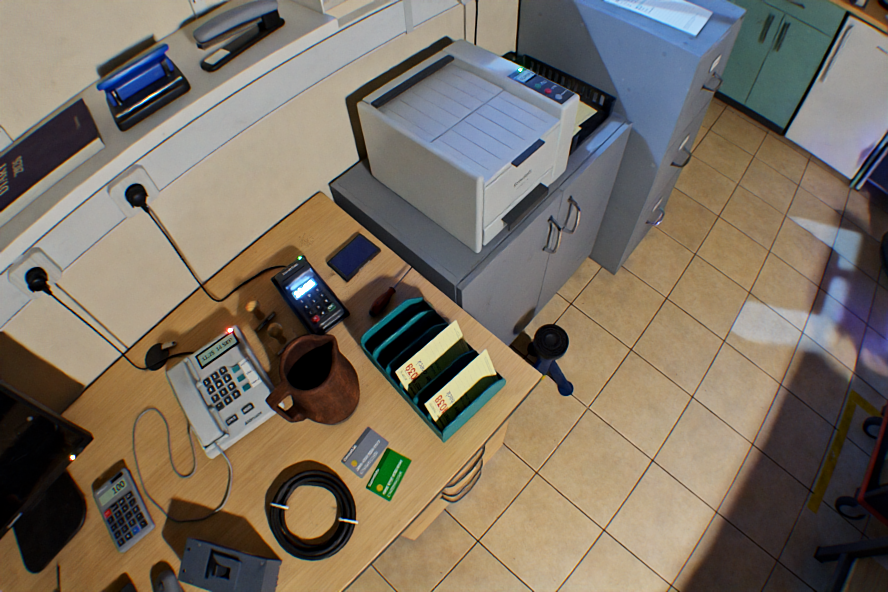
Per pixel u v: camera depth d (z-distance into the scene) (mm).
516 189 1015
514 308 1431
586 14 1212
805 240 1955
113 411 884
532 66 1498
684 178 2188
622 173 1517
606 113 1321
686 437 1518
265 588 659
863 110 1846
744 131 2387
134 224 835
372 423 868
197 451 840
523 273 1295
